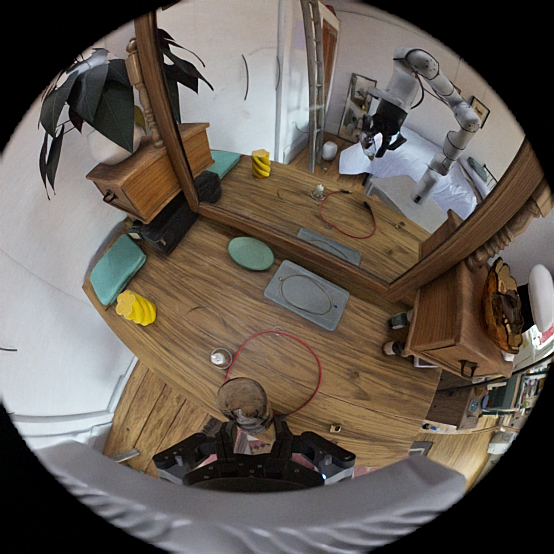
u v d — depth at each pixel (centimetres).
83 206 37.9
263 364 38.8
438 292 23.0
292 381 37.2
